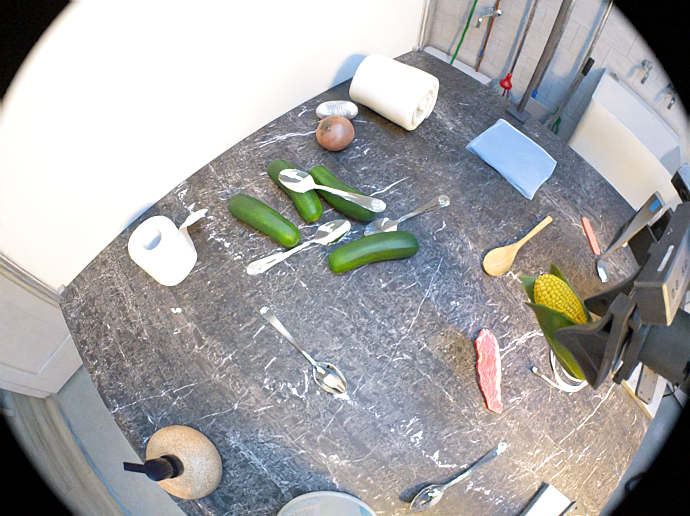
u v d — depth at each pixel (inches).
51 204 15.78
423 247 22.79
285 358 19.48
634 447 15.33
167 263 19.02
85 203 18.37
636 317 6.35
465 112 29.25
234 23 17.54
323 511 11.96
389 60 24.72
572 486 14.89
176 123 20.57
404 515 15.19
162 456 13.48
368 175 25.34
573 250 22.97
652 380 16.74
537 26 49.62
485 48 64.75
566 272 22.12
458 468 16.46
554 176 26.28
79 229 19.16
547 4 43.23
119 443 44.12
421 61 33.12
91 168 17.12
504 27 56.19
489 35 60.94
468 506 15.22
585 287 21.58
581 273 22.10
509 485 15.63
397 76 23.70
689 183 7.73
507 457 16.55
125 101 15.99
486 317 20.68
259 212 21.48
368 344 19.94
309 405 18.30
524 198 24.95
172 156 22.43
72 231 18.67
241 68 21.17
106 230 21.56
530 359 19.36
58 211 16.62
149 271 18.88
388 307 20.96
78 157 15.69
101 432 44.49
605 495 13.89
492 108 29.90
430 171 25.70
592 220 24.37
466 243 22.99
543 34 50.08
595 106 36.20
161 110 18.76
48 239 17.00
